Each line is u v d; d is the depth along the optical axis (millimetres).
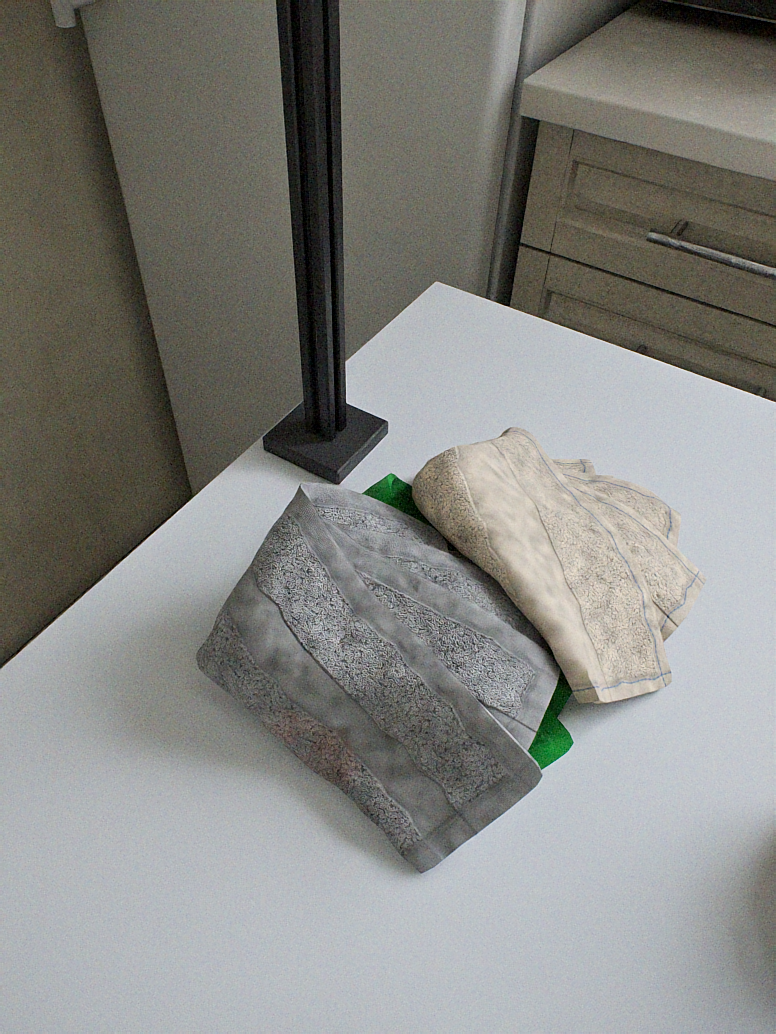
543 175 779
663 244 713
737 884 335
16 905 321
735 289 747
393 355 580
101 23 884
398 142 775
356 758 348
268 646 348
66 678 392
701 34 791
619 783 364
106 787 355
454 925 321
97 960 309
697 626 424
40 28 911
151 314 1188
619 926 323
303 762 358
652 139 665
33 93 936
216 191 952
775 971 313
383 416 533
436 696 338
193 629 414
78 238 1079
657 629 401
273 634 349
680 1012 303
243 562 445
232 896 326
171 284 1114
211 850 338
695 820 353
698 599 437
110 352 1220
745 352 781
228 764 364
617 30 792
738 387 811
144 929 317
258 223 947
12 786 355
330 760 350
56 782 356
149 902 324
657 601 410
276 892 328
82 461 1267
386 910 324
